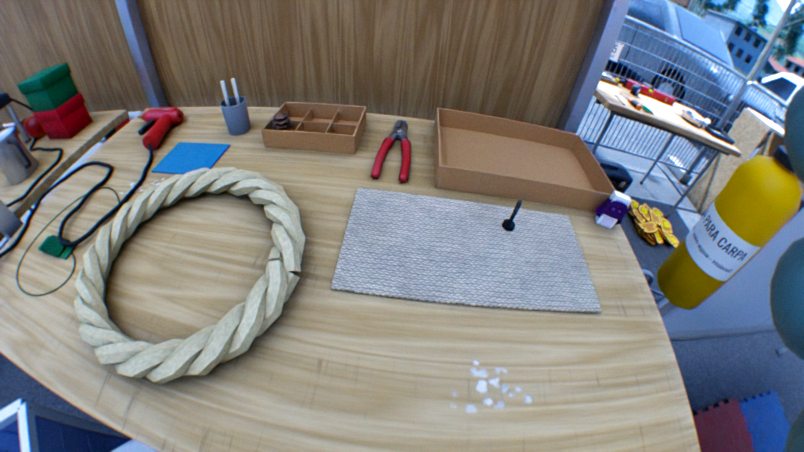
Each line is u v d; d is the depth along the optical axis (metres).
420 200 0.404
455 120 0.543
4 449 0.237
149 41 0.549
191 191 0.368
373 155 0.477
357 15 0.518
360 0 0.496
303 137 0.458
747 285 0.547
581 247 0.372
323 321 0.282
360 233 0.357
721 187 1.655
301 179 0.425
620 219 0.382
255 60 0.598
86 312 0.213
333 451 0.202
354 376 0.248
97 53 0.557
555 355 0.268
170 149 0.467
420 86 0.622
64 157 0.446
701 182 1.872
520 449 0.207
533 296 0.311
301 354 0.257
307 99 0.668
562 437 0.211
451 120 0.544
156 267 0.301
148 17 0.504
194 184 0.364
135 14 0.482
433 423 0.223
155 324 0.254
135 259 0.304
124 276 0.286
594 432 0.212
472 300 0.305
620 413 0.222
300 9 0.512
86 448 0.342
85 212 0.347
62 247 0.289
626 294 0.321
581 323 0.293
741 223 0.306
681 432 0.198
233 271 0.311
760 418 0.750
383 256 0.337
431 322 0.290
